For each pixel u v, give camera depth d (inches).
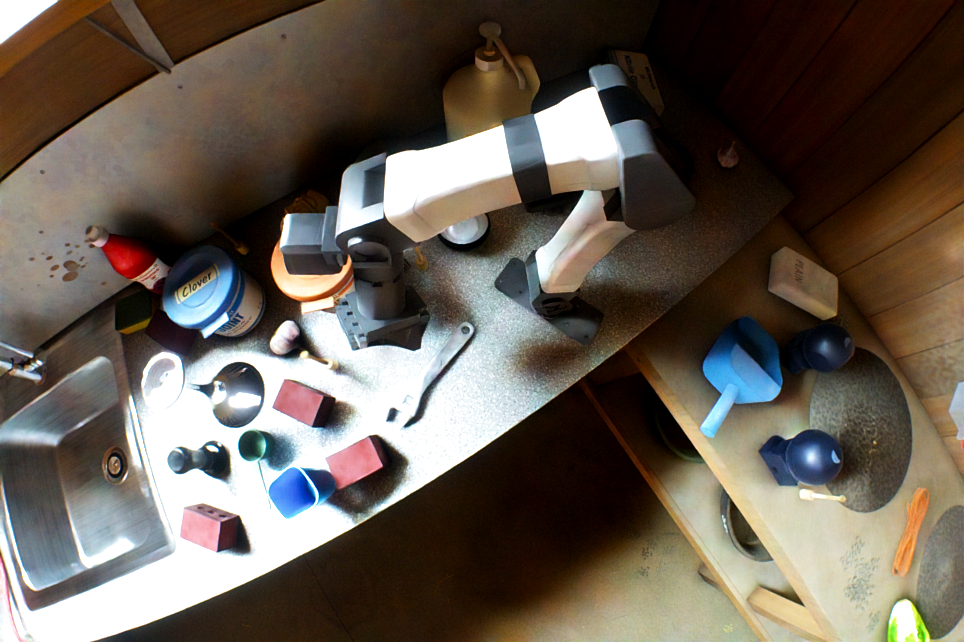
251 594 38.13
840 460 18.49
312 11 17.88
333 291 19.91
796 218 32.93
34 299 16.95
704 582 43.45
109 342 20.78
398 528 45.58
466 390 22.37
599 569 44.55
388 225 11.01
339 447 20.14
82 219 16.78
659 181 9.81
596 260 16.95
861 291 29.12
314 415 19.09
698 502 38.85
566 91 35.34
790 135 29.70
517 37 28.58
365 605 39.98
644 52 39.92
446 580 42.81
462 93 21.88
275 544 17.06
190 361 21.26
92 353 20.17
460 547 45.11
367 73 23.51
